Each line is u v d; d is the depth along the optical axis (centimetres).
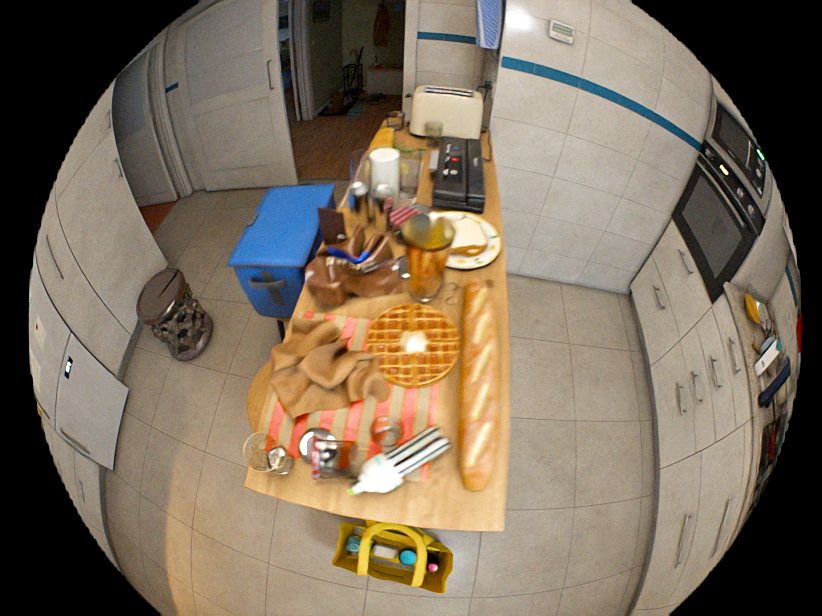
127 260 137.2
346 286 68.8
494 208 89.1
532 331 176.8
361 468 51.4
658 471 126.3
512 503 127.4
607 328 179.9
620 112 97.7
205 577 91.4
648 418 147.7
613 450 139.1
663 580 66.8
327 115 332.0
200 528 108.0
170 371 152.7
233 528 112.1
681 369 122.0
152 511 104.9
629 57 69.9
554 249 175.9
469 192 82.0
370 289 71.3
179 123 182.0
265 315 96.4
